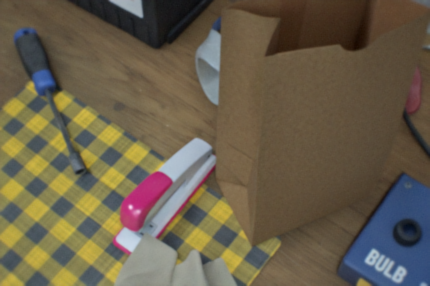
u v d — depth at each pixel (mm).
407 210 682
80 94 816
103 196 736
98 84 824
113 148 770
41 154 766
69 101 807
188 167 698
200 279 645
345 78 522
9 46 860
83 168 738
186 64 840
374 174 692
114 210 727
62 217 722
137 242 692
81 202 732
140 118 796
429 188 742
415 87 796
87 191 739
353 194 711
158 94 815
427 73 832
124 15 836
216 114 798
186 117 796
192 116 797
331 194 684
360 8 596
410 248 659
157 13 798
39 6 899
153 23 810
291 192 641
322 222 720
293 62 492
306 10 548
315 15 562
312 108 543
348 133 593
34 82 798
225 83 586
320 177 639
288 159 593
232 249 701
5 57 850
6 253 698
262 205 639
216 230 713
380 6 532
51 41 864
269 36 520
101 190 740
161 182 671
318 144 589
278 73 497
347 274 667
